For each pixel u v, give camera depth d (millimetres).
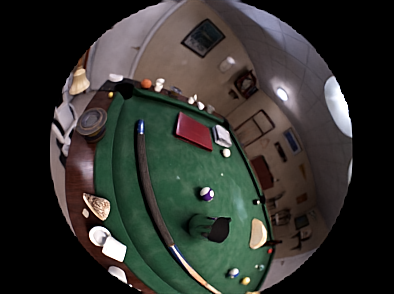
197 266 122
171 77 1217
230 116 3050
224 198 398
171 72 1120
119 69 582
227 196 420
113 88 194
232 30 452
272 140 2063
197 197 307
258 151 2399
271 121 2025
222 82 1689
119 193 146
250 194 616
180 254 126
